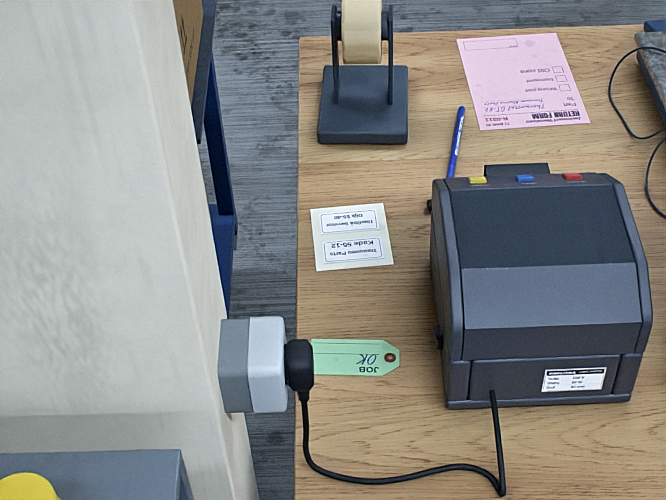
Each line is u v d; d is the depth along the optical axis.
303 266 1.204
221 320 0.890
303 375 0.876
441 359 1.084
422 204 1.268
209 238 0.837
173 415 0.843
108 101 0.609
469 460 1.014
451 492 0.990
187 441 0.871
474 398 1.036
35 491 0.720
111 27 0.572
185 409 0.837
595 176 1.086
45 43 0.579
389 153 1.336
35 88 0.601
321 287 1.181
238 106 2.866
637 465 1.001
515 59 1.464
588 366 1.000
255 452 2.087
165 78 0.657
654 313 1.133
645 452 1.011
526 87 1.419
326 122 1.350
